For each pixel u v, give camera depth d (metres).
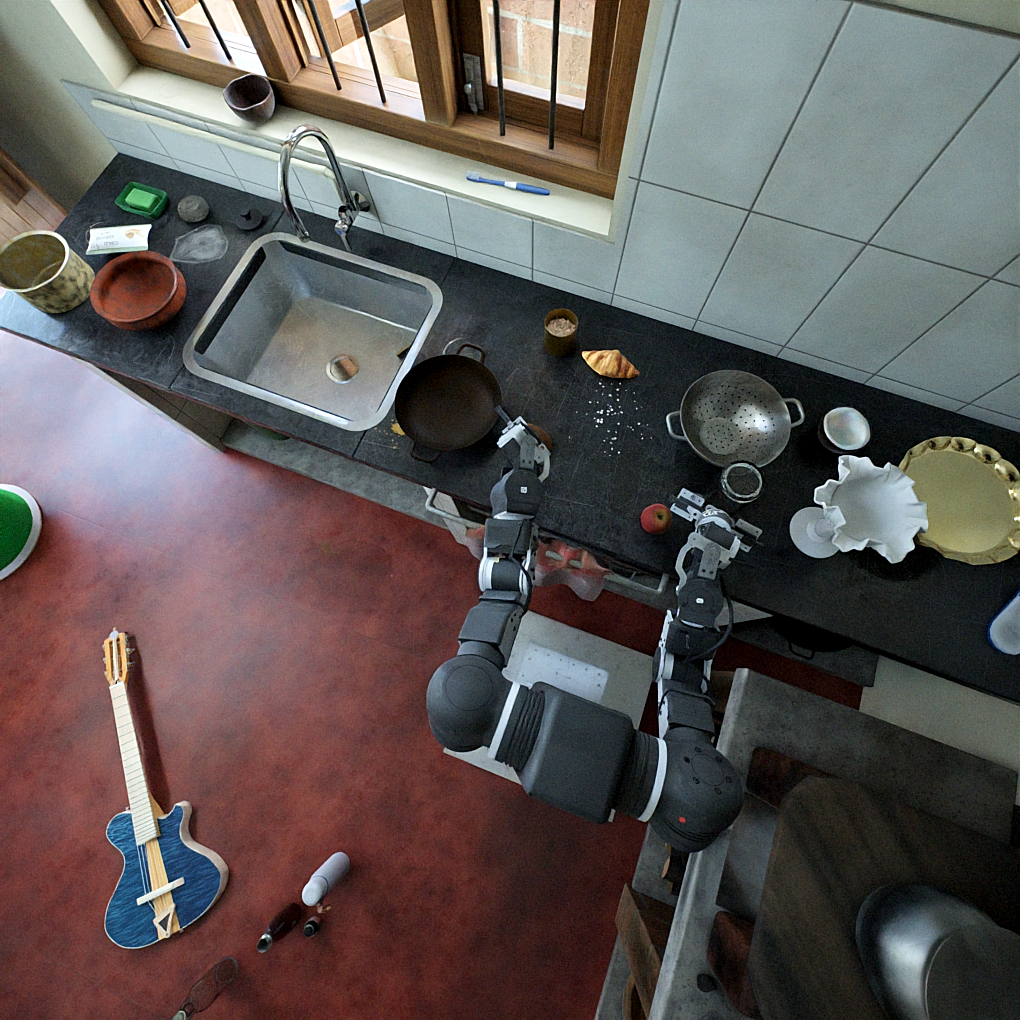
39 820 1.692
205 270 1.286
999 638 0.993
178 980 1.562
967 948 0.735
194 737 1.761
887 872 0.923
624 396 1.172
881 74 0.663
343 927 1.598
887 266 0.897
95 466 2.059
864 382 1.170
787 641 1.779
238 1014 1.536
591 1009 1.532
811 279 0.976
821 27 0.643
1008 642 0.992
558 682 1.348
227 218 1.333
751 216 0.905
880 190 0.790
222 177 1.341
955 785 1.147
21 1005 1.547
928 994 0.721
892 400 1.163
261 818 1.687
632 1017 1.458
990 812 1.131
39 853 1.664
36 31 1.132
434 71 0.981
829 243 0.898
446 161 1.134
